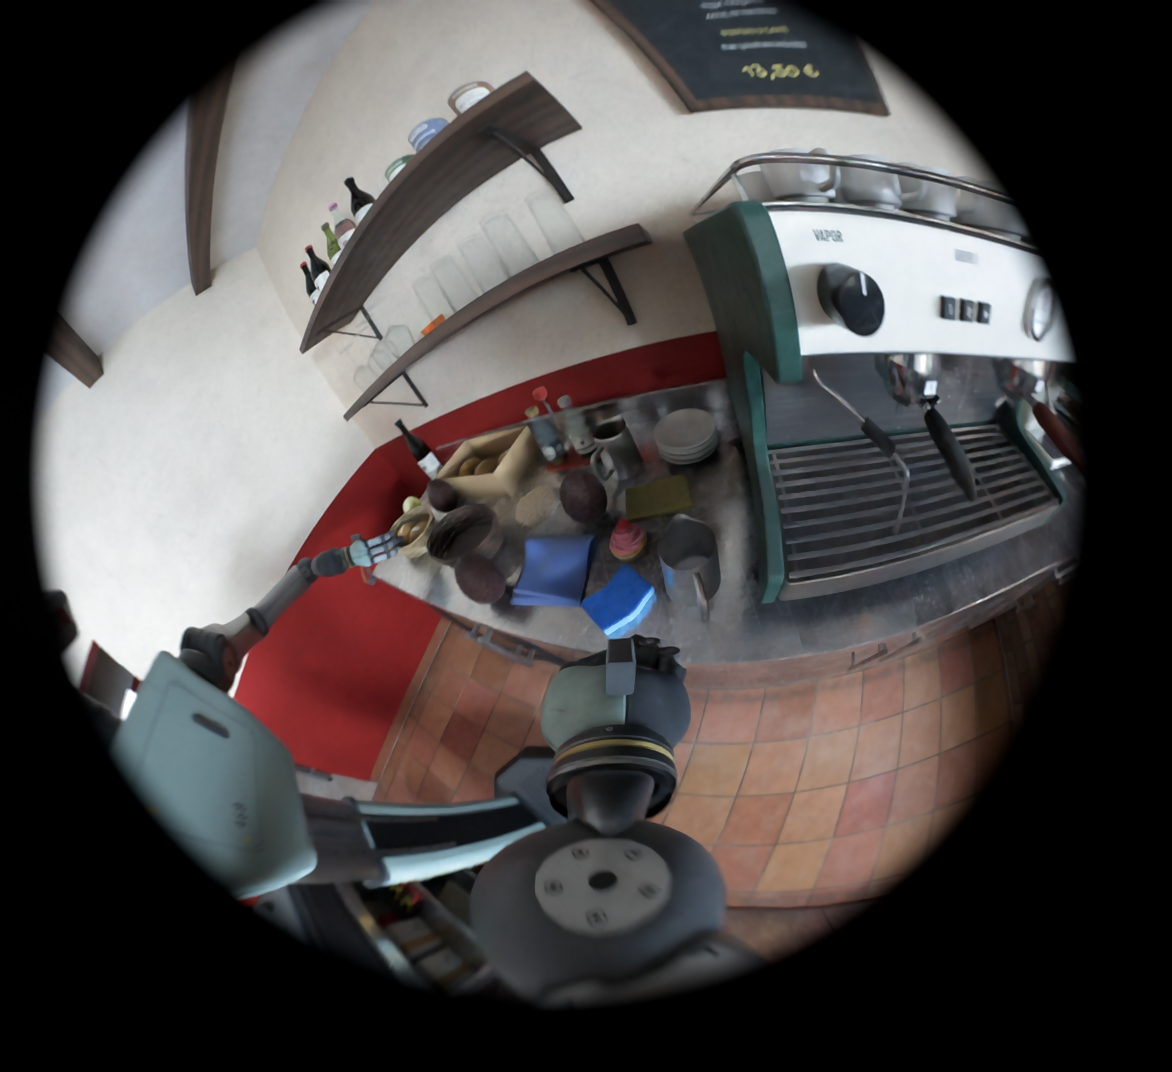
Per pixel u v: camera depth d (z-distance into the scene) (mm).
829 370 227
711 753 580
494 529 615
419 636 1472
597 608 406
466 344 770
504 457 763
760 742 505
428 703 1238
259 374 750
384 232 367
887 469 193
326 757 575
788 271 92
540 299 612
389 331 799
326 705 776
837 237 55
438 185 303
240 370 638
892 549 163
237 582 585
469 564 478
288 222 404
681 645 325
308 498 1035
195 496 432
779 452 334
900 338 64
